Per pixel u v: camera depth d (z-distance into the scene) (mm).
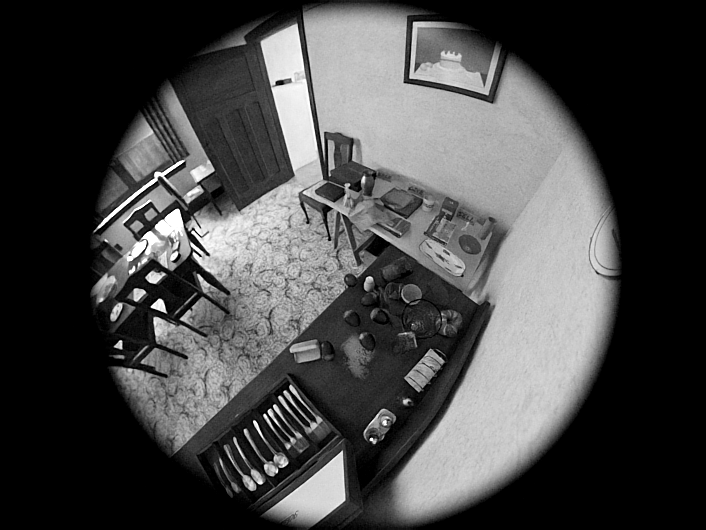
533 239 542
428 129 992
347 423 479
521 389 218
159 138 1531
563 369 160
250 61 1285
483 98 631
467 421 285
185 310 1236
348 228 1537
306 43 931
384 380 552
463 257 1017
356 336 640
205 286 1819
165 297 1020
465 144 899
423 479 233
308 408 483
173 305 1176
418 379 536
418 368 556
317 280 1819
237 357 1406
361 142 1441
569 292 232
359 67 915
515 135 658
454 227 1110
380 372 568
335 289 1760
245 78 1400
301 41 919
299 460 399
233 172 2094
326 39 839
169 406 1080
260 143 2117
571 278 243
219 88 1292
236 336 1513
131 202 1657
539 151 616
